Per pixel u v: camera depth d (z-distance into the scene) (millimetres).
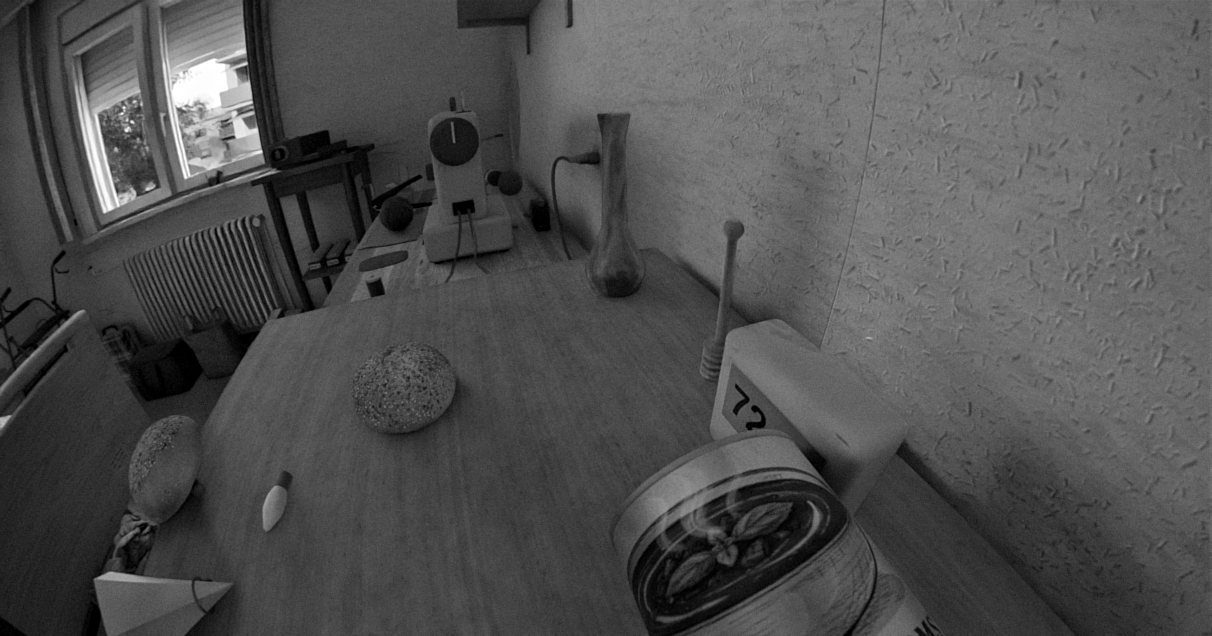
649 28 400
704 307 350
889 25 159
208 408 1227
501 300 360
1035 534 125
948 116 149
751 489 104
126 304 1200
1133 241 79
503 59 1631
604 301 358
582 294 370
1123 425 87
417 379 215
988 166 137
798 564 83
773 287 318
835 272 252
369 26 1299
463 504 179
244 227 1388
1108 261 91
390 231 889
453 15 1431
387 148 1621
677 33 353
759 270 331
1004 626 99
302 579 127
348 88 1401
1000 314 147
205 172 1229
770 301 325
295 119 1351
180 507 135
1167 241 64
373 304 354
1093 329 101
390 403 203
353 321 326
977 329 160
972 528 149
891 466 193
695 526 100
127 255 1120
